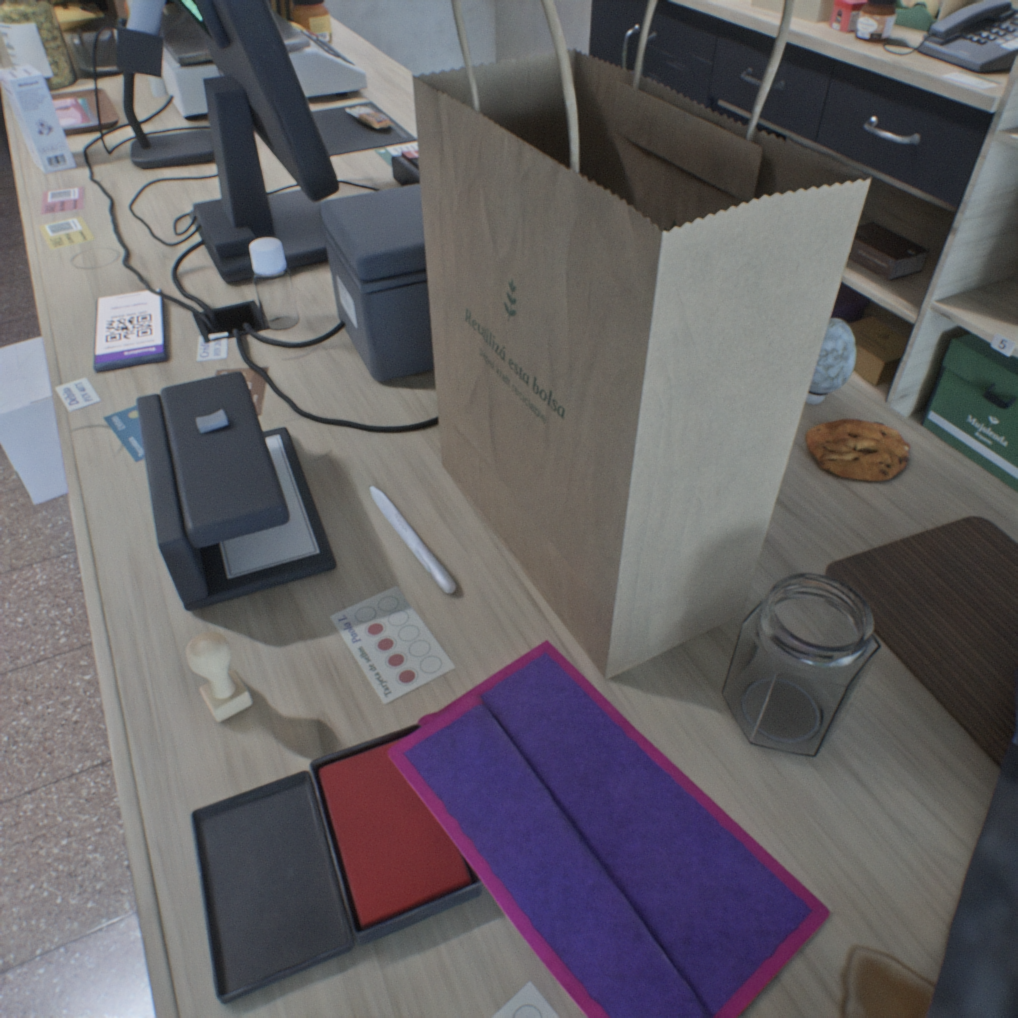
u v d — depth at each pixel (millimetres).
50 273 1003
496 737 512
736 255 381
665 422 425
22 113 1178
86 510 691
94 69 1180
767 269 396
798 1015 413
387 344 791
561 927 434
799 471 720
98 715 1648
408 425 763
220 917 447
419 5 3841
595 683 560
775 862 467
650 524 475
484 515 677
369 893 445
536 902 442
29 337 2705
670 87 2500
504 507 627
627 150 542
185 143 1278
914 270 2168
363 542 660
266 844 477
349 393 812
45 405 1974
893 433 737
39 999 1275
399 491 705
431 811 474
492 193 468
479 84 531
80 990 1284
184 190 1186
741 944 436
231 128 928
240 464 608
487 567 639
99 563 646
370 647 583
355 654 579
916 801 496
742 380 439
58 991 1283
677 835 480
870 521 673
